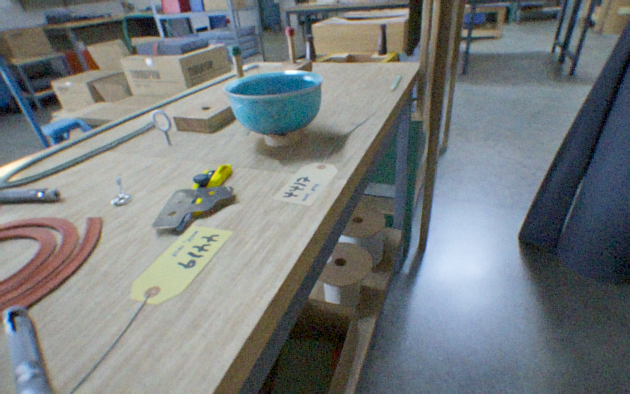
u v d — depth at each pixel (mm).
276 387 903
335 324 1014
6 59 4280
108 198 518
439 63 1209
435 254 1661
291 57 1094
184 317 319
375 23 1632
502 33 6728
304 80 658
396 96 838
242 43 3447
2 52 4202
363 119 721
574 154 1377
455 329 1309
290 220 436
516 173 2240
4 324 309
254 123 570
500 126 2904
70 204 512
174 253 397
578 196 1443
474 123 3002
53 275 371
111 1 5729
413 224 1871
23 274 379
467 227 1815
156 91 2838
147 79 2805
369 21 1721
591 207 1361
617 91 1229
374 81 970
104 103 3021
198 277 362
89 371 277
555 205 1511
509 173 2247
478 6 6037
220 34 3278
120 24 5929
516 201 1979
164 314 323
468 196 2058
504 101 3421
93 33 5529
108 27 5742
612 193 1275
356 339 993
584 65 4321
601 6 5999
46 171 605
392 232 1465
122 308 333
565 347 1216
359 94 875
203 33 3343
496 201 1993
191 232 429
